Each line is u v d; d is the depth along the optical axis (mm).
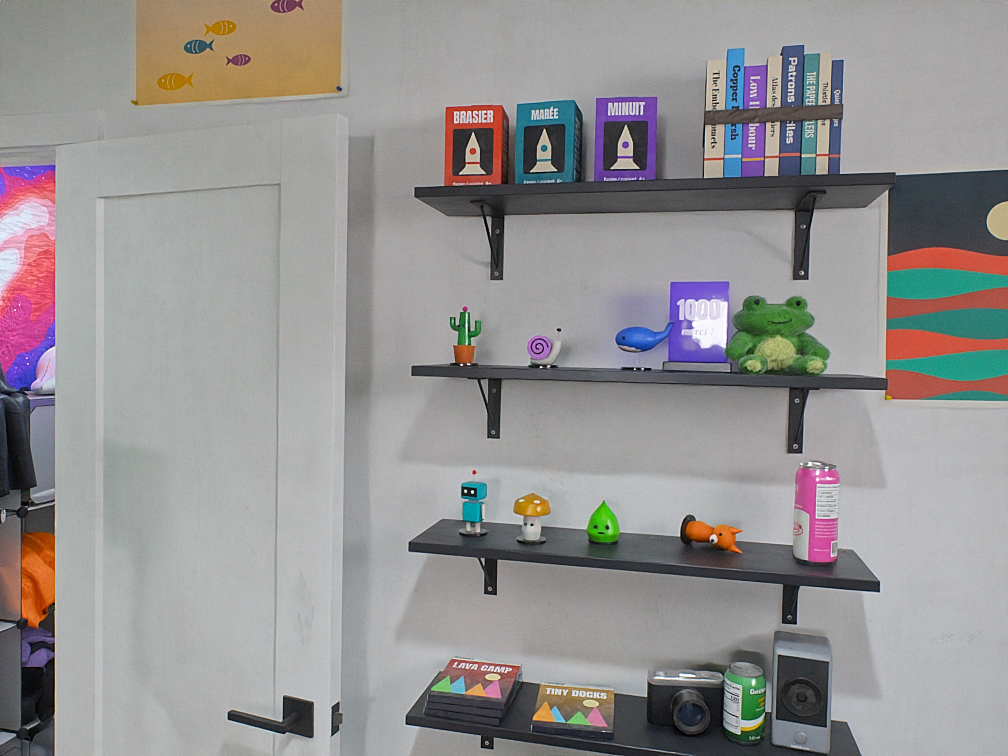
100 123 1637
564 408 1431
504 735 1278
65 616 1643
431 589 1503
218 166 1456
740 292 1351
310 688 1402
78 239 1602
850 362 1312
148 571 1559
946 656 1290
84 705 1628
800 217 1320
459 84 1461
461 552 1287
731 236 1352
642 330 1281
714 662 1380
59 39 1669
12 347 2814
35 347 2912
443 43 1466
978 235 1260
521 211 1400
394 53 1490
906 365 1290
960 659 1285
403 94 1488
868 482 1311
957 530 1281
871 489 1310
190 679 1523
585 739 1248
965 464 1275
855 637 1323
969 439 1273
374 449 1523
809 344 1228
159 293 1530
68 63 1665
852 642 1324
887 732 1315
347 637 1548
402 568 1516
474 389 1471
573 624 1438
